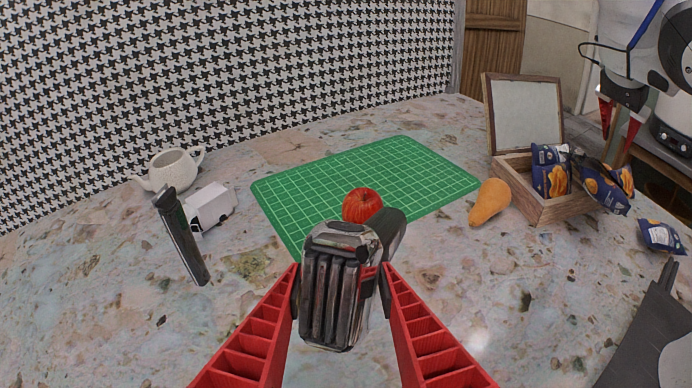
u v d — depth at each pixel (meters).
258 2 0.703
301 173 0.740
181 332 0.409
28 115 0.506
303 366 0.376
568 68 3.060
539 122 0.690
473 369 0.076
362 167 0.751
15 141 0.508
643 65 0.227
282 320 0.104
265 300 0.117
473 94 2.123
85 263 0.511
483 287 0.462
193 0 0.617
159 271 0.506
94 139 0.652
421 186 0.682
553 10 2.873
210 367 0.076
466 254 0.521
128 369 0.346
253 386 0.072
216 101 0.795
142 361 0.361
